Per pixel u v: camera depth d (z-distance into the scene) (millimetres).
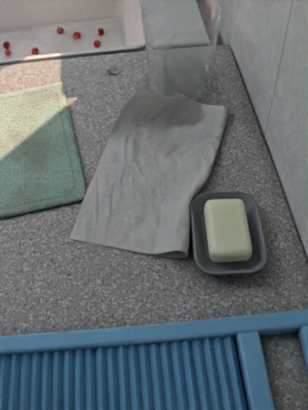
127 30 1367
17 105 807
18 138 761
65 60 884
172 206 668
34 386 521
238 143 753
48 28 1484
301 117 603
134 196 692
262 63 733
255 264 615
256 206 652
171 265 628
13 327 579
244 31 807
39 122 781
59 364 538
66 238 654
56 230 662
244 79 844
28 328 578
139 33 1041
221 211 631
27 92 826
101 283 613
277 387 533
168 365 535
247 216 662
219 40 998
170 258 634
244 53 824
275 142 716
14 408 509
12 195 693
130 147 750
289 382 536
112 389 520
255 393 510
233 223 620
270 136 737
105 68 868
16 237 656
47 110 798
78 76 856
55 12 1460
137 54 891
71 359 543
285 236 651
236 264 620
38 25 1485
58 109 799
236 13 842
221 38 978
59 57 897
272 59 684
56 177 712
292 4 583
